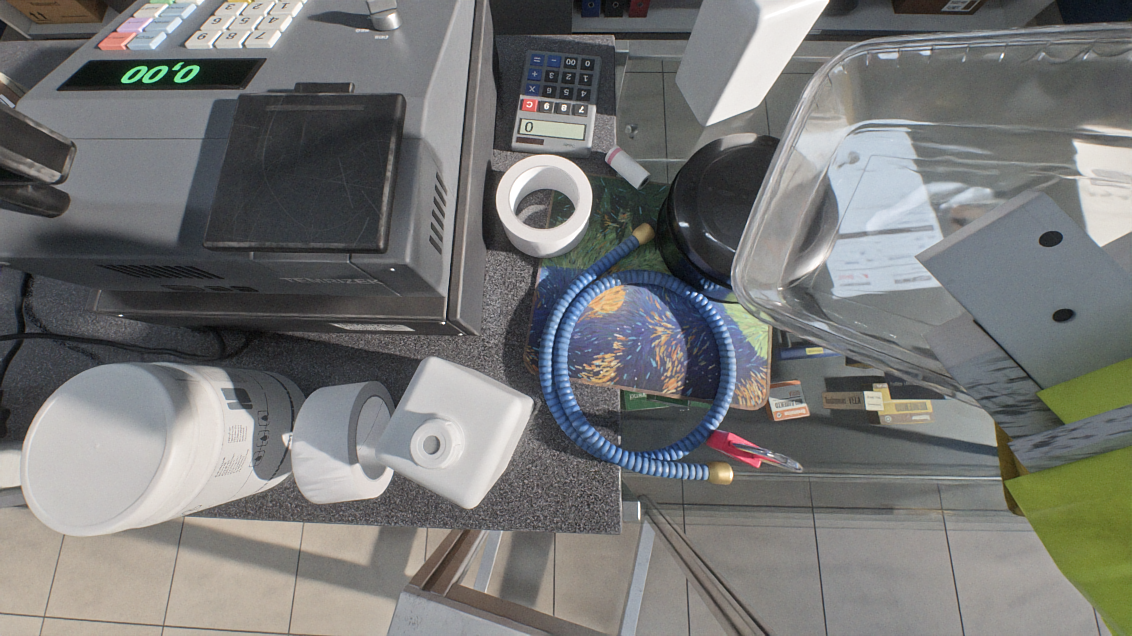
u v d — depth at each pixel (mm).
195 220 273
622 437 807
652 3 1589
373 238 254
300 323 390
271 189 263
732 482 1263
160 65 319
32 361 454
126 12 372
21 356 456
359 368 447
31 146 206
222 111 294
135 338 459
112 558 1233
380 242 254
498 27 1545
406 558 1224
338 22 354
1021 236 73
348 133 273
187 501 303
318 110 277
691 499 1253
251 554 1232
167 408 286
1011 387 81
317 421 335
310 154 269
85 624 1190
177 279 317
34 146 208
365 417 414
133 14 369
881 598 1180
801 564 1205
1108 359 72
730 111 494
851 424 806
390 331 425
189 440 290
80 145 289
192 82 305
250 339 457
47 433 283
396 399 438
